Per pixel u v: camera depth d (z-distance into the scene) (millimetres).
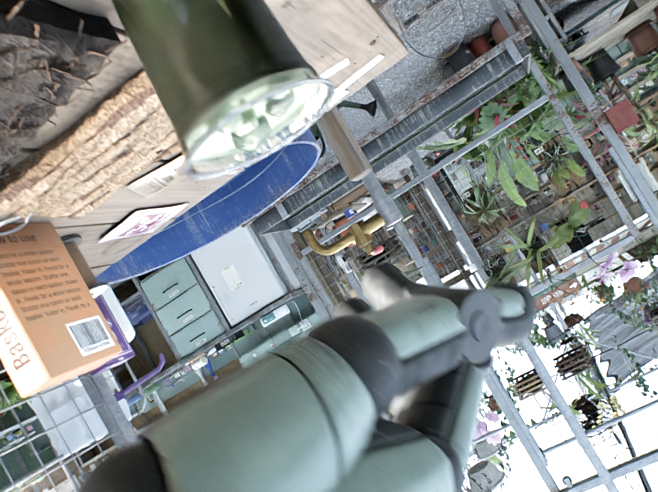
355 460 107
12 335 550
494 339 143
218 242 4848
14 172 500
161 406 5592
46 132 481
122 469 90
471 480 4061
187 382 5764
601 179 2576
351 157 1086
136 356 5970
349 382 109
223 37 307
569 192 9707
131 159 567
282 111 346
